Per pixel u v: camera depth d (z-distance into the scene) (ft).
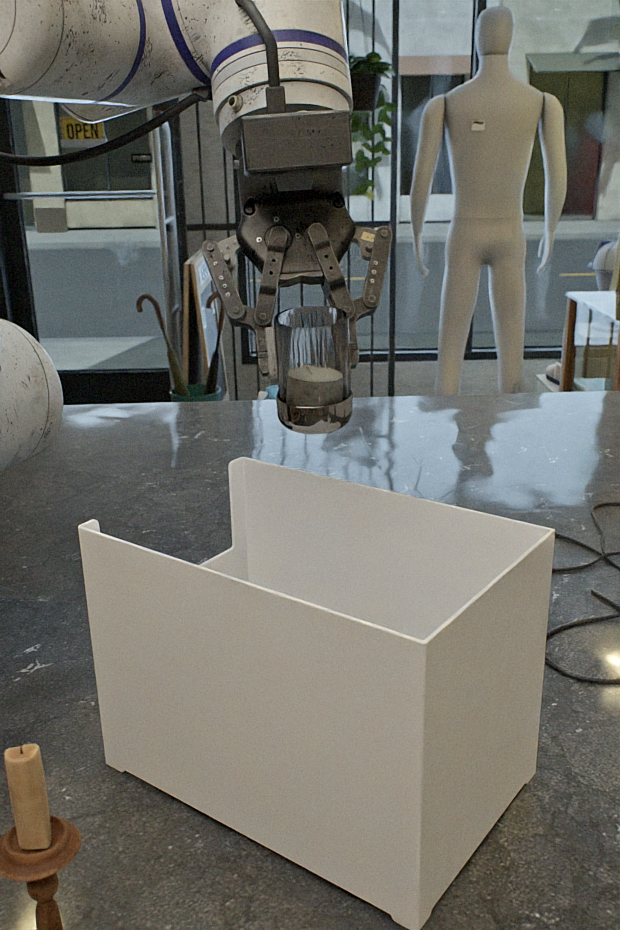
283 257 2.035
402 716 1.610
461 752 1.765
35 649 2.786
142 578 1.948
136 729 2.132
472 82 11.117
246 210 2.042
